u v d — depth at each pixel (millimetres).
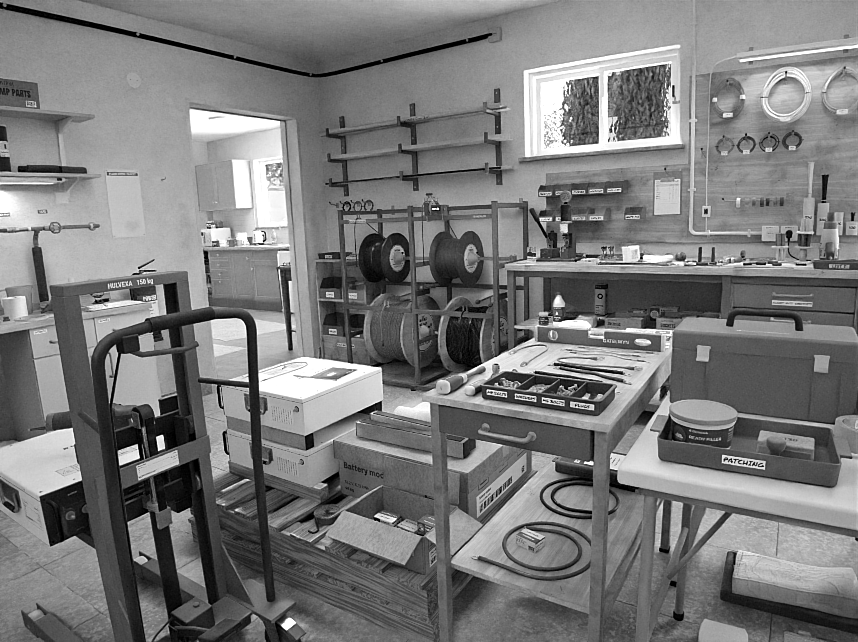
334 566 1686
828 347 1136
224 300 8281
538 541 1445
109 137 3297
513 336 3376
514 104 3797
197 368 1428
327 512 1859
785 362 1186
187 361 1402
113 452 1074
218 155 8615
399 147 4130
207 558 1552
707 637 1494
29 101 2757
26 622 1594
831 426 1149
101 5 3166
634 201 3461
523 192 3875
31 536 2156
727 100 3078
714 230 3237
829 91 2802
